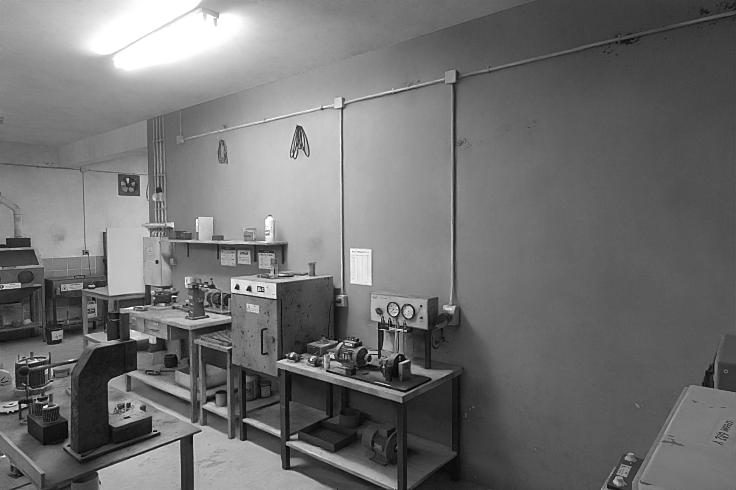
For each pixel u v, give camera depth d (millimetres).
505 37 2904
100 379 1873
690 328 2357
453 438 3165
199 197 5128
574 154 2674
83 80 4246
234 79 4239
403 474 2681
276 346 3384
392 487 2734
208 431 3966
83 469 1739
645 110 2447
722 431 465
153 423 2139
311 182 4023
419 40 3295
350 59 3700
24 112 5413
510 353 2954
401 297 3160
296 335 3509
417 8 2876
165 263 5478
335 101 3756
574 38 2653
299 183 4118
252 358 3567
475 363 3109
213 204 4963
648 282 2465
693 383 2358
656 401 2462
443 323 3055
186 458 2042
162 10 2883
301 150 4088
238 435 3886
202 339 4033
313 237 4031
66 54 3608
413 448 3209
